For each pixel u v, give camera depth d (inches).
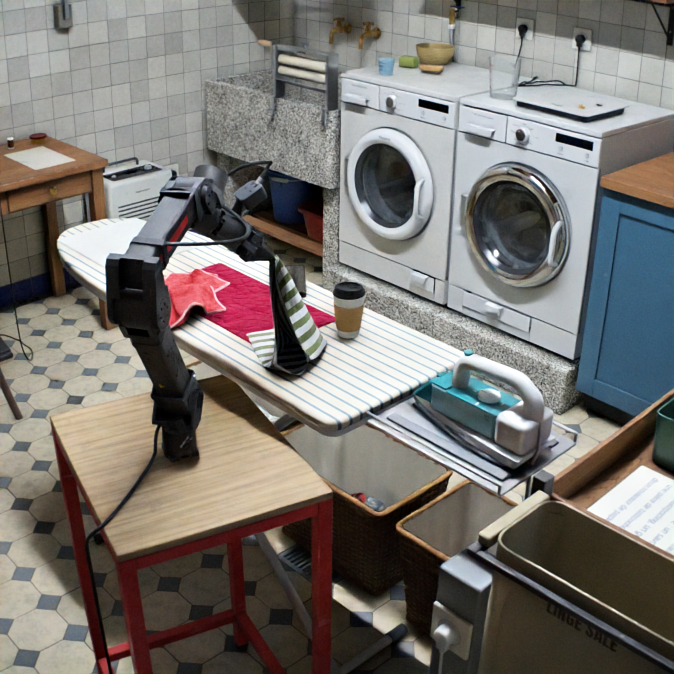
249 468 63.78
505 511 91.64
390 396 66.39
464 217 132.59
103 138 161.54
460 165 132.33
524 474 59.20
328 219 159.41
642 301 115.72
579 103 122.68
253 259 66.75
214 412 70.28
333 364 70.37
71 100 154.31
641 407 120.27
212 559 101.06
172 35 163.95
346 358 71.26
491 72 127.24
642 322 116.66
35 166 135.62
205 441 66.68
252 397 119.15
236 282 83.70
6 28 141.07
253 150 165.12
